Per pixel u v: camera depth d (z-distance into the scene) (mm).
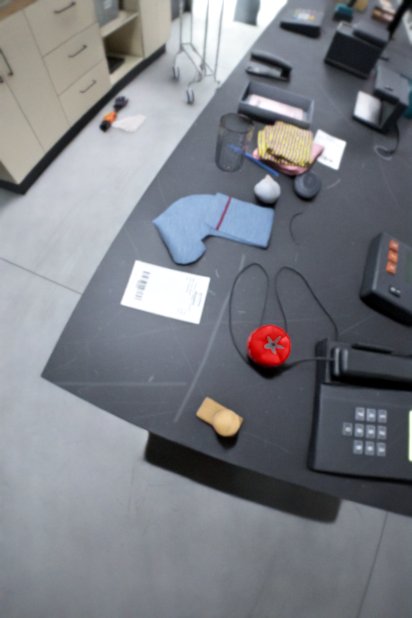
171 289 393
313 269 418
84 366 349
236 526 1019
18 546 926
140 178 1625
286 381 357
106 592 892
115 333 367
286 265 417
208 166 482
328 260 426
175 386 348
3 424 1103
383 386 340
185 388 348
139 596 895
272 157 463
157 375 352
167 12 1893
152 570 938
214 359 363
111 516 1008
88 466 1075
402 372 310
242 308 389
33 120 1290
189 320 377
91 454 1094
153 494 1053
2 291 1325
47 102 1316
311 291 402
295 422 338
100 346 360
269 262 417
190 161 485
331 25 849
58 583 888
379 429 296
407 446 284
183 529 1007
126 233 421
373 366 312
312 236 441
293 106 570
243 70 632
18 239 1438
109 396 338
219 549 982
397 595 906
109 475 1069
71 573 908
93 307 378
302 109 568
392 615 873
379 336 386
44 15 1008
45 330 1270
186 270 404
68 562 924
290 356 369
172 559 959
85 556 939
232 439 328
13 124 1183
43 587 876
